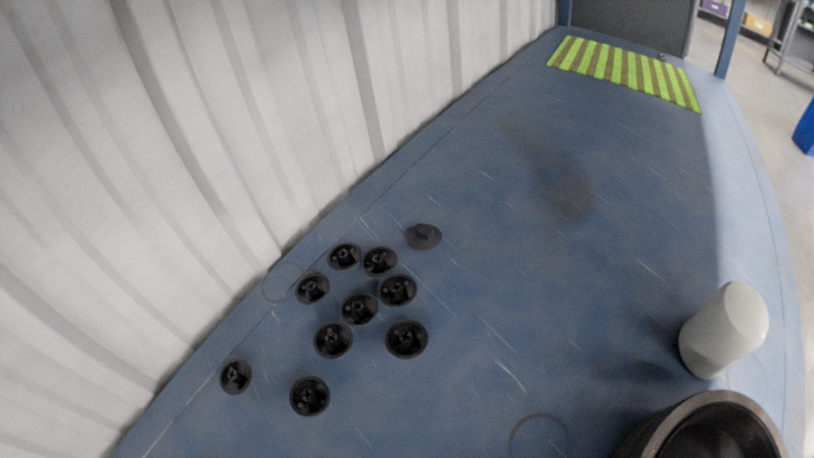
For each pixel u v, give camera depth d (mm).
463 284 362
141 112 223
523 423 256
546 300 336
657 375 257
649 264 344
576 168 471
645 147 497
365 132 511
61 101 147
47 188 162
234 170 325
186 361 351
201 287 347
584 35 969
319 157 451
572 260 365
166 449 245
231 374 295
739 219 364
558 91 648
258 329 347
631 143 507
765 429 140
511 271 366
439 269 379
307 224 473
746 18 2347
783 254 304
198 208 319
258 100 326
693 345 241
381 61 443
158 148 254
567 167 474
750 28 2344
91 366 217
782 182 664
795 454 141
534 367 290
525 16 845
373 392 292
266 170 384
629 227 385
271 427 271
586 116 572
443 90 650
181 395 292
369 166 553
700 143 500
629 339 290
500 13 715
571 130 541
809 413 262
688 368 247
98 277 225
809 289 417
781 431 165
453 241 403
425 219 432
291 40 331
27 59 109
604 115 573
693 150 485
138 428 258
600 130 538
